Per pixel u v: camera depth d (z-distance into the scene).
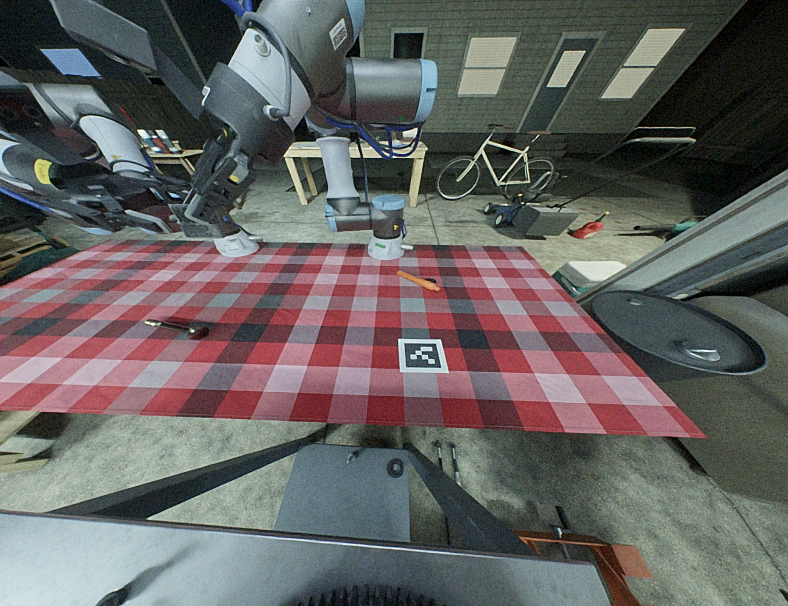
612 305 0.609
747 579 0.593
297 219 2.609
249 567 0.139
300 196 2.906
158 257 0.657
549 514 0.689
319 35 0.167
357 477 0.622
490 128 2.358
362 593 0.132
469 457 0.803
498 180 2.922
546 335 0.427
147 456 0.804
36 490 0.732
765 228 0.523
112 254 0.671
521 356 0.390
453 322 0.453
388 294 0.523
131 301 0.503
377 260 0.644
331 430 0.871
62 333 0.430
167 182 0.266
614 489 0.735
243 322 0.453
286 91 0.158
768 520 0.679
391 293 0.526
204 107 0.175
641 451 0.818
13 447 0.826
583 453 0.813
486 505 0.705
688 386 0.766
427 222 2.541
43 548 0.145
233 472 0.378
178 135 6.594
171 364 0.377
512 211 2.280
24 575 0.137
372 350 0.399
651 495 0.723
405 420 0.308
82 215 0.209
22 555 0.143
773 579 0.593
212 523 0.673
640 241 2.167
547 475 0.763
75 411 0.317
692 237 0.648
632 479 0.755
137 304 0.495
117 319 0.459
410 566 0.140
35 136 0.189
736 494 0.649
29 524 0.154
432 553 0.144
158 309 0.482
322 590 0.132
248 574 0.137
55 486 0.740
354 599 0.122
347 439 0.847
